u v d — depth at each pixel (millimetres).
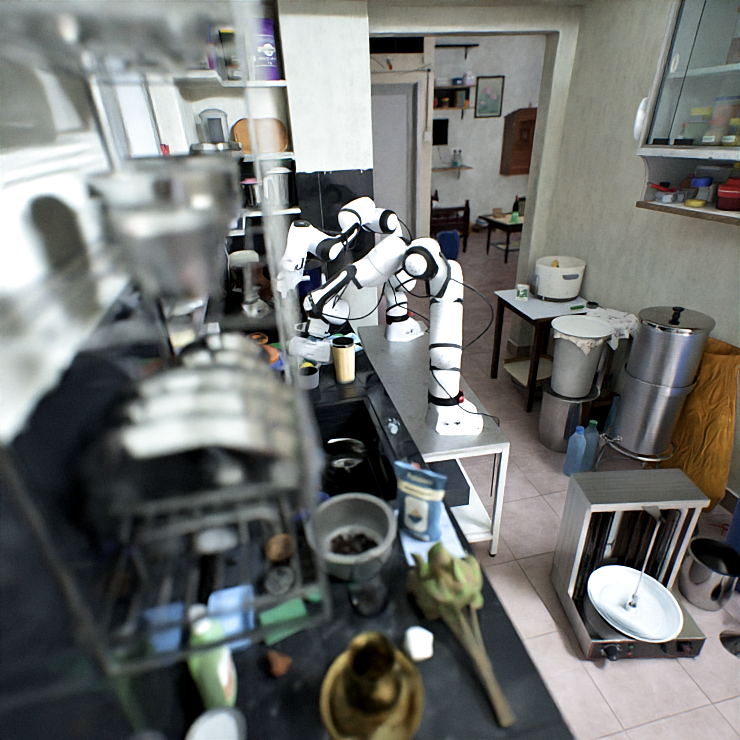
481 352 3710
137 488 455
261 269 2375
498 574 1904
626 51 2371
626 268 2544
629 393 2023
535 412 2929
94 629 484
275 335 2185
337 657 859
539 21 2604
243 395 489
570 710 1478
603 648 1564
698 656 1615
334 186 2596
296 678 831
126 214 489
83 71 588
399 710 781
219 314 2097
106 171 557
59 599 443
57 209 574
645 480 1575
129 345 751
